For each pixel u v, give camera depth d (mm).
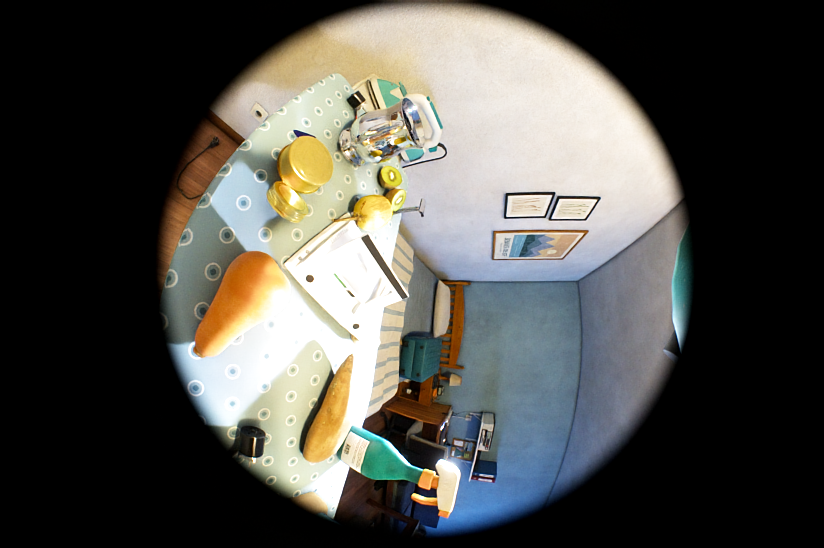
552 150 496
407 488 1174
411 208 391
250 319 98
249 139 107
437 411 1745
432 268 2119
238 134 424
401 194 375
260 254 112
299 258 182
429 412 1705
